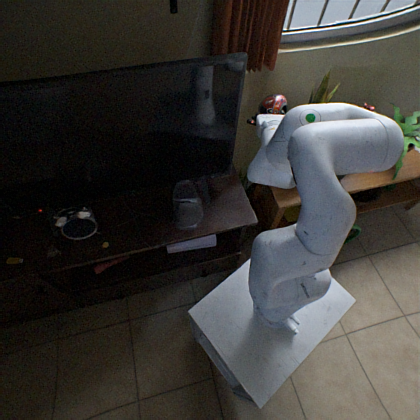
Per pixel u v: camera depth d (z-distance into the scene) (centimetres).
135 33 75.9
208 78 64.4
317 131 39.1
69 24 70.3
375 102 126.0
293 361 74.2
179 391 114.9
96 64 80.0
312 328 78.9
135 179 86.8
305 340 77.1
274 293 52.9
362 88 116.4
